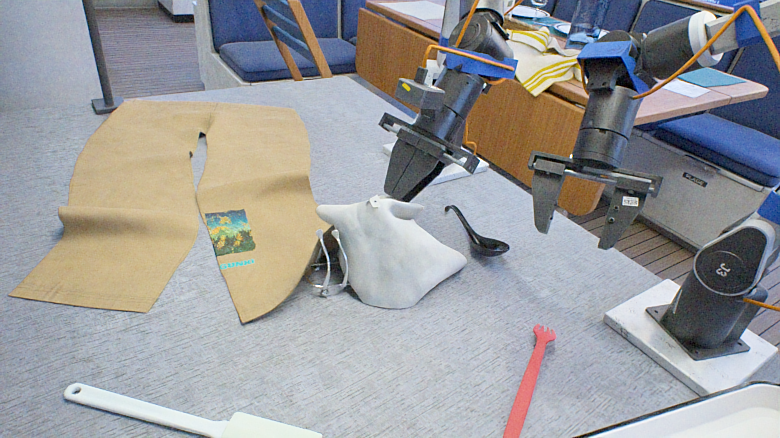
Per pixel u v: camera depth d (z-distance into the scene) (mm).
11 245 669
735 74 2225
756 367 603
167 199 792
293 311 621
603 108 583
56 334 555
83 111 1031
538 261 760
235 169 893
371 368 560
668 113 1400
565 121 1455
